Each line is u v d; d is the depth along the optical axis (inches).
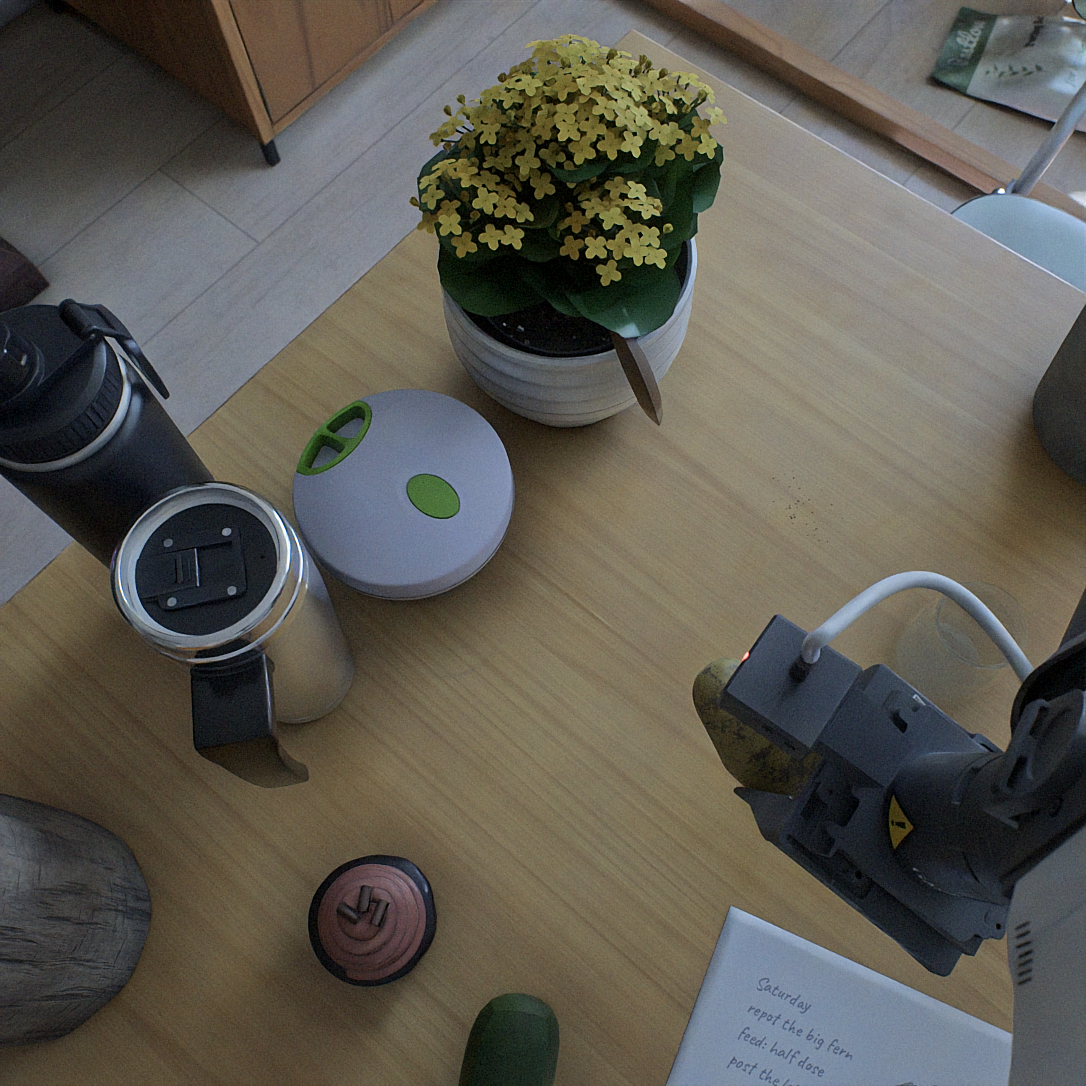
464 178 19.54
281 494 26.22
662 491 26.02
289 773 19.59
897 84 69.84
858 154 67.60
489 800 23.19
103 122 70.04
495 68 71.16
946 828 15.27
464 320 22.53
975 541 25.33
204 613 17.71
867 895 17.43
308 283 64.61
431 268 28.79
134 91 71.06
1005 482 25.92
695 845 22.73
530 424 26.84
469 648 24.56
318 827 23.05
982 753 16.00
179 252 65.74
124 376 17.47
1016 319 27.75
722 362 27.43
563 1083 21.00
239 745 17.76
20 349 15.80
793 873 22.46
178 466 19.36
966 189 66.32
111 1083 21.18
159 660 24.61
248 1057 21.31
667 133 20.22
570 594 25.02
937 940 17.78
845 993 21.51
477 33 72.45
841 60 70.77
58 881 18.44
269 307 63.98
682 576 25.14
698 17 70.83
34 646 24.81
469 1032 21.40
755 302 28.13
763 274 28.48
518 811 23.09
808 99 69.49
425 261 28.89
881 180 29.64
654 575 25.16
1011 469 26.05
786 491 25.95
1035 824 11.57
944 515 25.61
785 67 68.98
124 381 17.42
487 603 24.98
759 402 26.94
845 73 67.99
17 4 73.43
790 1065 21.03
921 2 72.69
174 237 66.20
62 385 16.37
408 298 28.43
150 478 18.53
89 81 71.50
